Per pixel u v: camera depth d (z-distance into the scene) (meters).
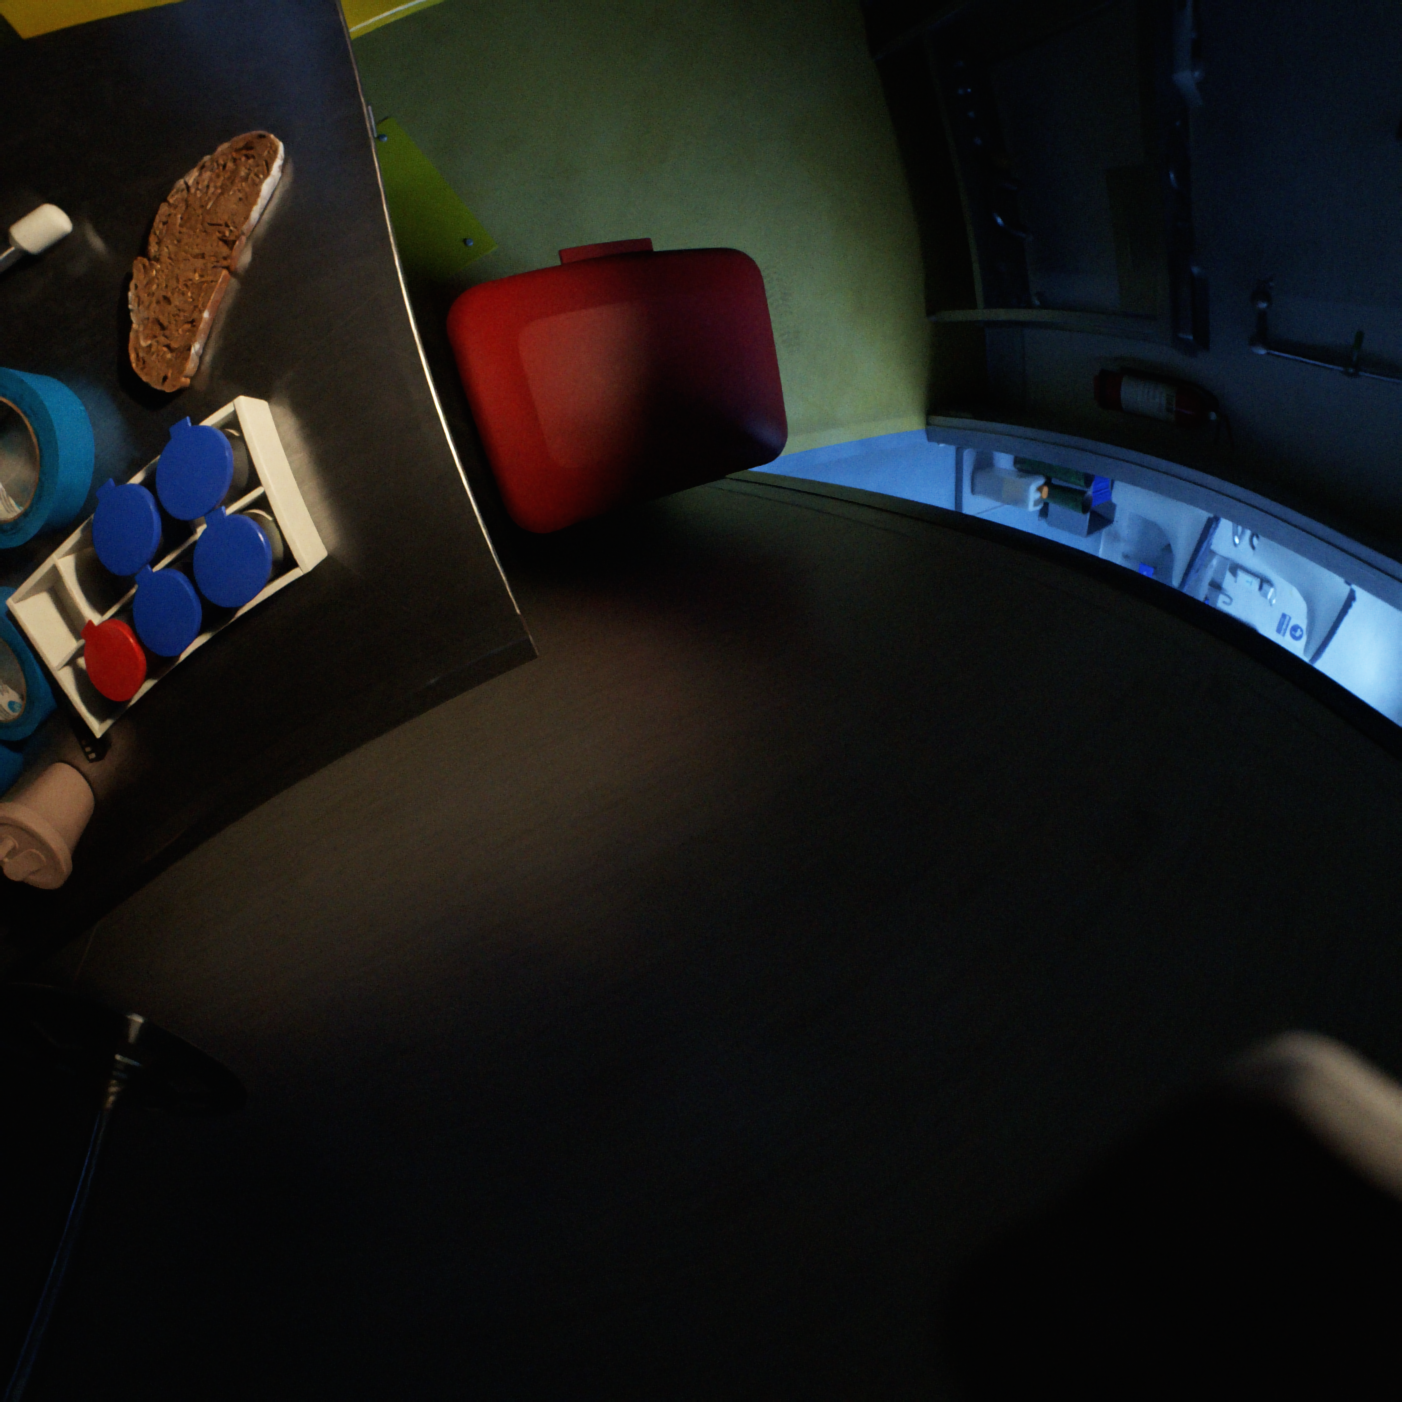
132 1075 0.060
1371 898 0.090
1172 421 0.898
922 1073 0.139
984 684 0.298
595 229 0.736
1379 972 0.066
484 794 0.304
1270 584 1.612
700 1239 0.103
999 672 0.304
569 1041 0.171
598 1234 0.106
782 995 0.176
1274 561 0.745
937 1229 0.091
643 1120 0.143
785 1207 0.110
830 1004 0.169
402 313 0.191
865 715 0.297
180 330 0.099
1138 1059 0.112
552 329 0.408
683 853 0.242
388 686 0.299
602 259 0.391
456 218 0.568
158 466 0.108
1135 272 0.571
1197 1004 0.116
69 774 0.149
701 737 0.309
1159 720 0.237
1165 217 0.385
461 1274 0.084
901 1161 0.115
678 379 0.508
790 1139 0.131
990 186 0.738
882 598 0.411
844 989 0.173
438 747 0.359
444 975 0.201
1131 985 0.136
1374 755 0.140
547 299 0.386
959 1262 0.078
